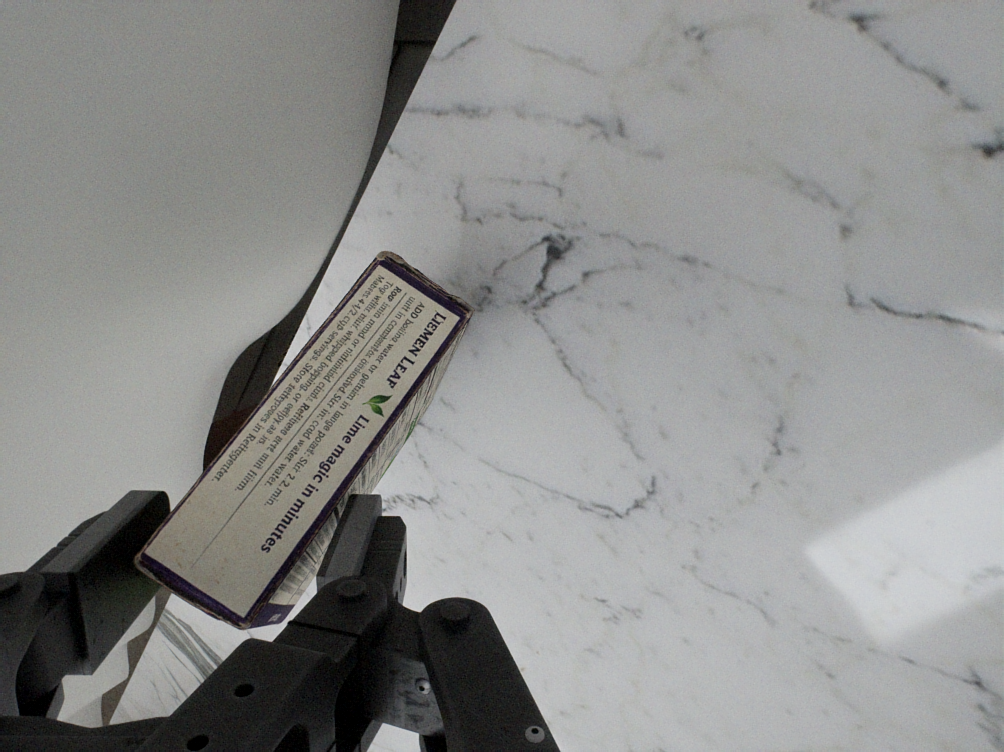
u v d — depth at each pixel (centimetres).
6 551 31.0
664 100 16.6
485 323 22.5
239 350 31.4
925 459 15.9
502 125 19.5
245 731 8.4
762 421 17.9
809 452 17.5
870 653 18.4
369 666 11.5
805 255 15.9
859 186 14.8
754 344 17.4
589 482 22.2
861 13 13.7
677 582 21.5
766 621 20.0
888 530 17.0
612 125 17.6
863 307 15.6
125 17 14.5
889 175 14.4
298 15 17.7
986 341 14.4
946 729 17.9
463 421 24.7
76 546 13.3
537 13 17.7
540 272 20.5
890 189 14.5
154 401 30.8
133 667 180.2
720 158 16.3
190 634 49.7
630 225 18.2
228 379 65.0
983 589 16.1
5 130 13.9
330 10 18.4
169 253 19.7
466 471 25.6
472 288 22.3
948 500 15.9
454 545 27.6
